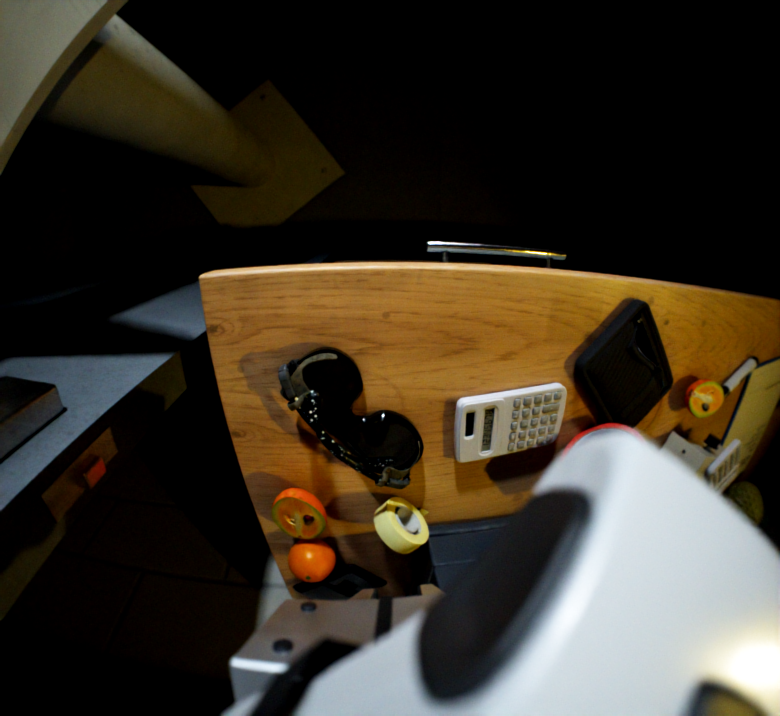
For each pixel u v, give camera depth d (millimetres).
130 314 349
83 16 90
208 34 697
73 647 278
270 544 315
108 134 272
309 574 269
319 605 97
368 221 1033
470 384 262
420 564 315
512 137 962
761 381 336
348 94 860
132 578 446
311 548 284
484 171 1004
